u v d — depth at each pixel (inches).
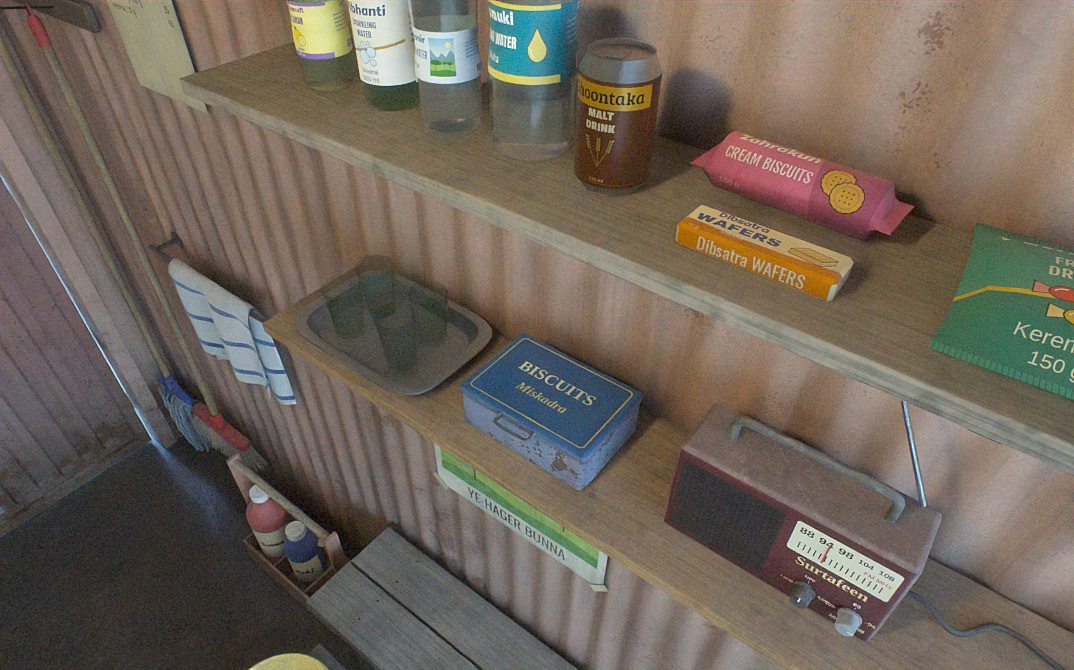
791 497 25.21
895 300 18.75
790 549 26.26
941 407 16.36
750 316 18.48
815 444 30.26
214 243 61.42
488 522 56.54
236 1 39.30
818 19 21.10
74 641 78.24
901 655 26.29
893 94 20.90
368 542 81.66
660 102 26.23
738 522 27.34
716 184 22.88
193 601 81.90
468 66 24.58
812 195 20.62
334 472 75.34
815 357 17.87
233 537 88.53
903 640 26.73
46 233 74.38
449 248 39.87
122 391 92.92
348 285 42.46
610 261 20.62
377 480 67.64
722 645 44.33
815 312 18.34
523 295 37.81
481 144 25.90
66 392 87.48
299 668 56.77
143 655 77.04
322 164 42.90
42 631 79.13
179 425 93.72
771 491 25.45
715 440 27.27
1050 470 24.44
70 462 92.29
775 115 23.42
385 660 60.40
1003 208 20.77
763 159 21.41
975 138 20.06
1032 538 26.13
